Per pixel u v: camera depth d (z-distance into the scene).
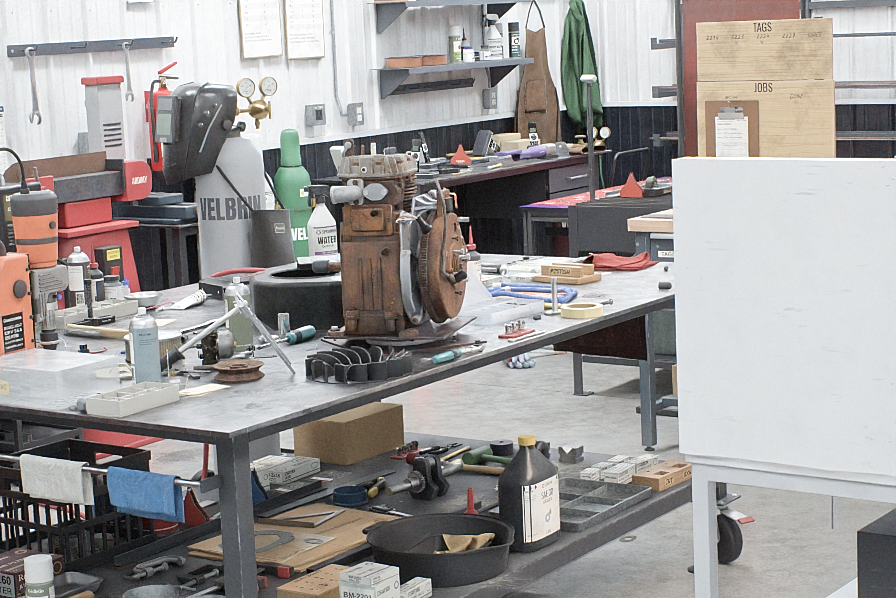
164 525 5.270
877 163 3.771
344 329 4.681
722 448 4.079
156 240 8.612
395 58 9.761
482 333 4.768
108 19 8.294
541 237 11.323
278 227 6.283
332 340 4.730
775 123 7.331
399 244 4.525
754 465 4.054
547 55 11.275
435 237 4.534
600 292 5.353
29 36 7.924
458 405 8.260
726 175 3.971
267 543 5.099
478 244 10.770
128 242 7.726
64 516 4.913
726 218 3.986
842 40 10.696
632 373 8.795
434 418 8.019
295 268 5.170
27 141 7.942
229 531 3.943
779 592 5.478
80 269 5.392
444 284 4.558
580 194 10.006
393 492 5.423
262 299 4.972
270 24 9.151
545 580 5.693
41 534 5.275
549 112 11.220
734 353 4.024
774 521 6.218
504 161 10.029
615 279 5.591
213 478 3.910
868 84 10.390
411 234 4.557
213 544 5.119
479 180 9.531
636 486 5.490
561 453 5.918
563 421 7.850
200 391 4.170
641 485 5.552
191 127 6.147
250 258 6.293
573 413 7.994
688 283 4.057
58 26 8.054
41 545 4.979
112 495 4.040
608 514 5.259
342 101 9.681
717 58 7.431
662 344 8.213
